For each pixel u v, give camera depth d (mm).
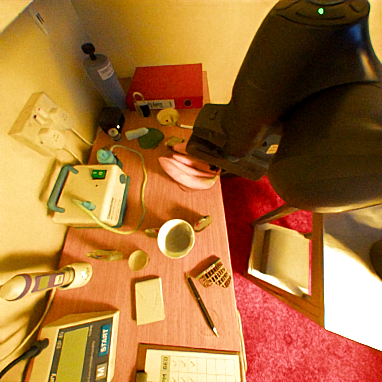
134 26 569
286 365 895
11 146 322
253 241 1055
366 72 130
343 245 434
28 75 363
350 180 113
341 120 126
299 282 850
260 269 964
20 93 344
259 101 161
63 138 393
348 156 108
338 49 116
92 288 367
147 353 310
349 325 364
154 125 577
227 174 1350
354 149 108
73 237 421
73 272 343
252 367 900
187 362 301
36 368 263
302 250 914
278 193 170
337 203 131
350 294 387
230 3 523
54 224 410
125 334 328
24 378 324
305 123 147
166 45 625
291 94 147
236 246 1175
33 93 369
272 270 881
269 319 985
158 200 450
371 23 582
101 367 284
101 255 316
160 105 588
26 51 362
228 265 370
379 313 369
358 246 431
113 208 378
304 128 145
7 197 311
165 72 639
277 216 830
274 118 176
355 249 428
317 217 495
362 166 105
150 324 332
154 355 308
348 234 445
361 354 895
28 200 350
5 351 296
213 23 568
